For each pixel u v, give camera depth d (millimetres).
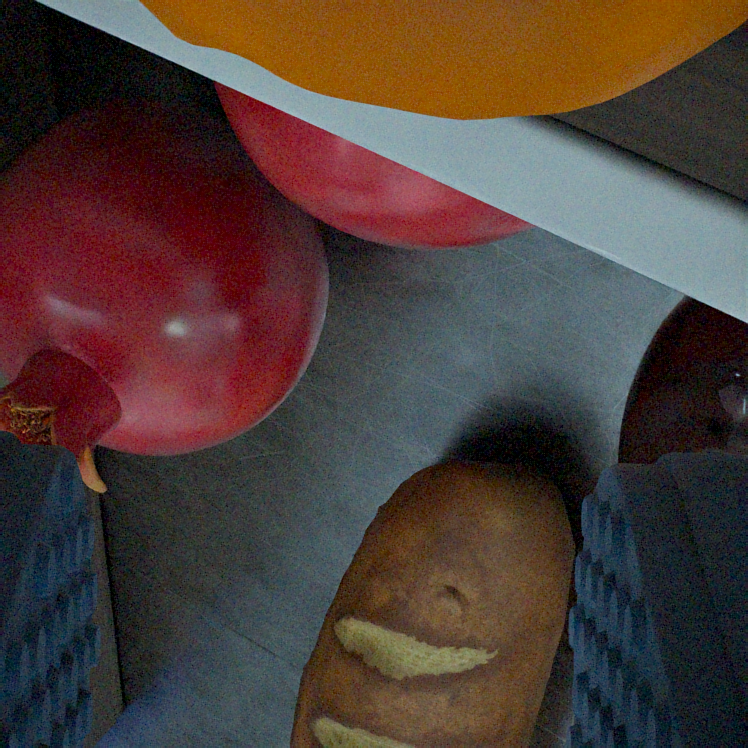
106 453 571
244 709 622
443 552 432
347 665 475
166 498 566
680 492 94
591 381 419
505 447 452
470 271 420
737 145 157
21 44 448
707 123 157
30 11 446
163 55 197
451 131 178
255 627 583
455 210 297
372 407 474
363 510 506
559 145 171
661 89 158
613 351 408
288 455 511
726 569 86
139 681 659
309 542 532
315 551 533
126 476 573
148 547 592
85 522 103
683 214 167
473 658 446
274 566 552
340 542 522
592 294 401
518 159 175
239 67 191
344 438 490
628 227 172
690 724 76
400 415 469
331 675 488
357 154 287
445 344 441
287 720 609
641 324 398
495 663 449
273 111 292
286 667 587
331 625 486
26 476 92
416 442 472
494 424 449
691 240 168
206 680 626
